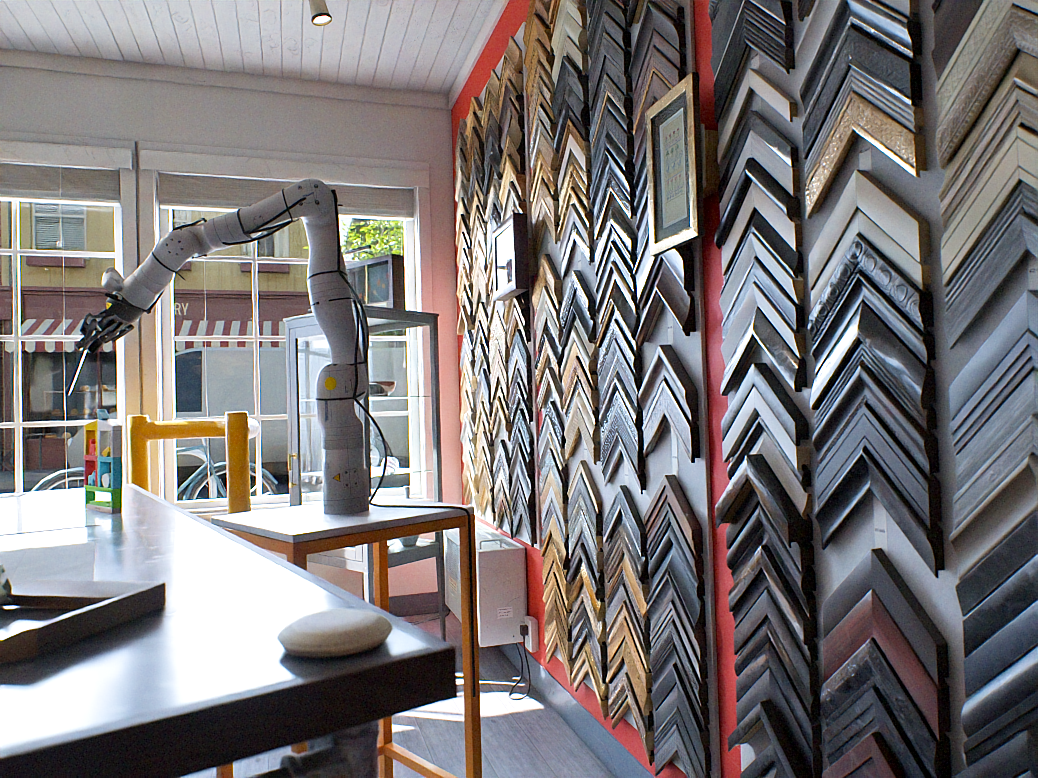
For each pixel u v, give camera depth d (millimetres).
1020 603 868
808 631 1223
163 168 3385
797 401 1266
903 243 1015
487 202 3176
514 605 2753
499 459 3003
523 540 2784
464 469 3553
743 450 1387
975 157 905
